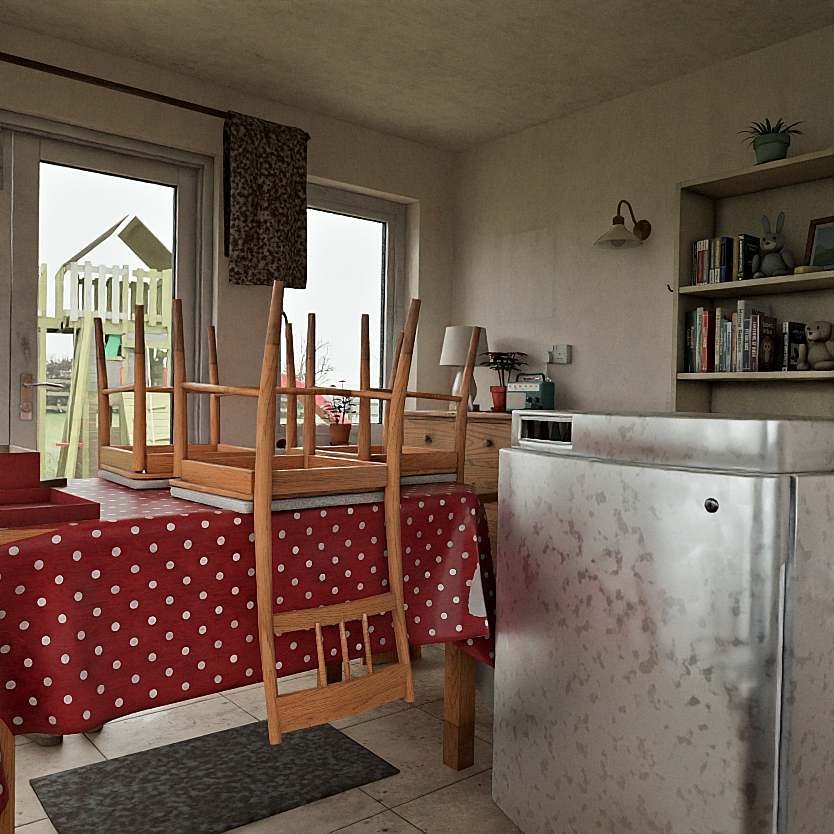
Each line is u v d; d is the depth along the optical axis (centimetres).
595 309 355.8
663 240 328.8
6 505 163.3
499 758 183.4
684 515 135.6
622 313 344.5
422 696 261.8
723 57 304.4
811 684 131.3
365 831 179.0
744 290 281.4
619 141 346.0
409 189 410.1
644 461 146.3
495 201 405.2
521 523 174.8
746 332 274.5
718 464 134.0
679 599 136.3
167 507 167.3
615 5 266.4
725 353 280.5
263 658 154.2
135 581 146.9
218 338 343.9
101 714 140.9
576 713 156.6
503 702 181.7
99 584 142.9
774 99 292.4
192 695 154.4
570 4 266.3
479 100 353.2
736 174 273.6
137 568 146.9
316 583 172.7
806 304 279.6
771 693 126.5
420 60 312.7
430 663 294.9
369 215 409.9
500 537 184.3
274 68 322.8
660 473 139.5
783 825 129.5
